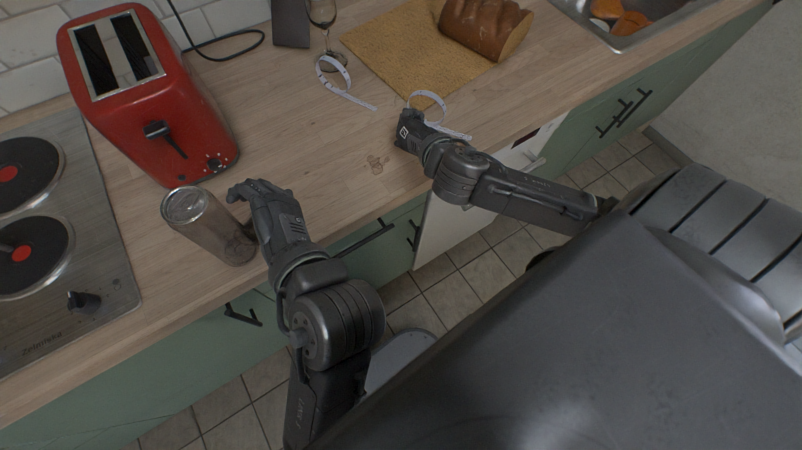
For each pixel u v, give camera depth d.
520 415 0.102
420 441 0.098
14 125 0.672
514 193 0.434
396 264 1.159
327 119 0.689
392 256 1.049
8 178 0.605
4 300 0.517
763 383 0.106
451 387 0.105
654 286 0.119
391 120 0.691
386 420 0.101
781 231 0.157
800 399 0.105
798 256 0.150
